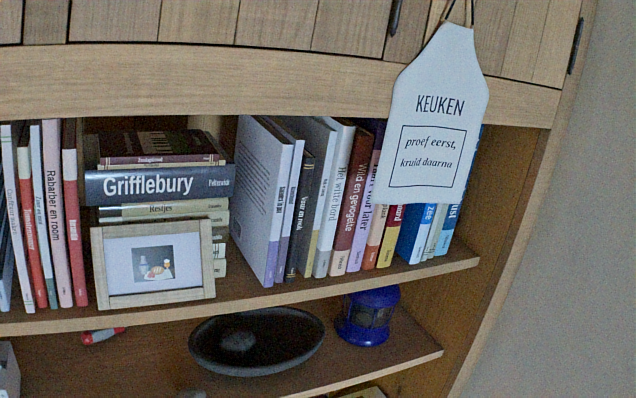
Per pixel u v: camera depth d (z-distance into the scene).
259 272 0.751
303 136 0.762
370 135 0.728
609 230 0.742
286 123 0.816
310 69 0.520
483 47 0.626
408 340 1.072
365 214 0.783
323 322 1.087
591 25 0.729
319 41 0.509
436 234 0.894
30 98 0.385
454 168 0.668
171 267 0.656
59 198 0.530
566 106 0.782
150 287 0.641
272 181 0.685
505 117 0.709
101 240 0.597
